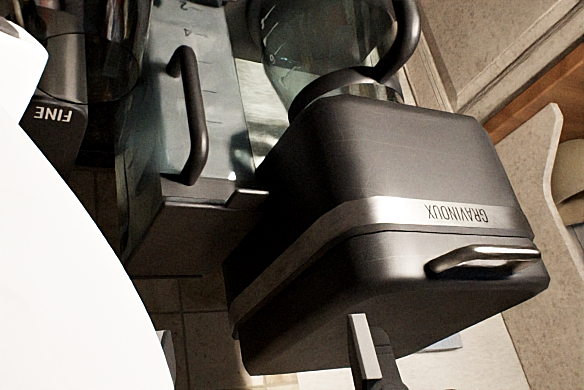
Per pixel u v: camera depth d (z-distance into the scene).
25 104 0.192
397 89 0.482
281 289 0.413
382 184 0.367
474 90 1.107
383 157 0.381
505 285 0.382
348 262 0.346
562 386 0.920
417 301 0.372
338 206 0.359
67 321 0.052
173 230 0.412
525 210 0.999
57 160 0.428
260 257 0.443
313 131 0.391
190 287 0.767
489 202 0.410
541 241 0.968
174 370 0.224
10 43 0.172
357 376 0.201
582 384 0.891
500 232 0.400
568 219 1.167
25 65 0.181
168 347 0.216
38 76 0.190
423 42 1.238
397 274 0.337
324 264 0.364
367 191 0.361
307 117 0.399
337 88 0.462
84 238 0.068
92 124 0.709
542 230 0.968
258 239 0.448
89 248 0.066
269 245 0.431
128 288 0.070
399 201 0.366
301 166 0.396
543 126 0.980
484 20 1.089
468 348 0.954
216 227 0.422
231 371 0.735
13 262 0.052
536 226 0.978
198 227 0.416
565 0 0.949
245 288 0.462
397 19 0.442
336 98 0.398
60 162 0.430
